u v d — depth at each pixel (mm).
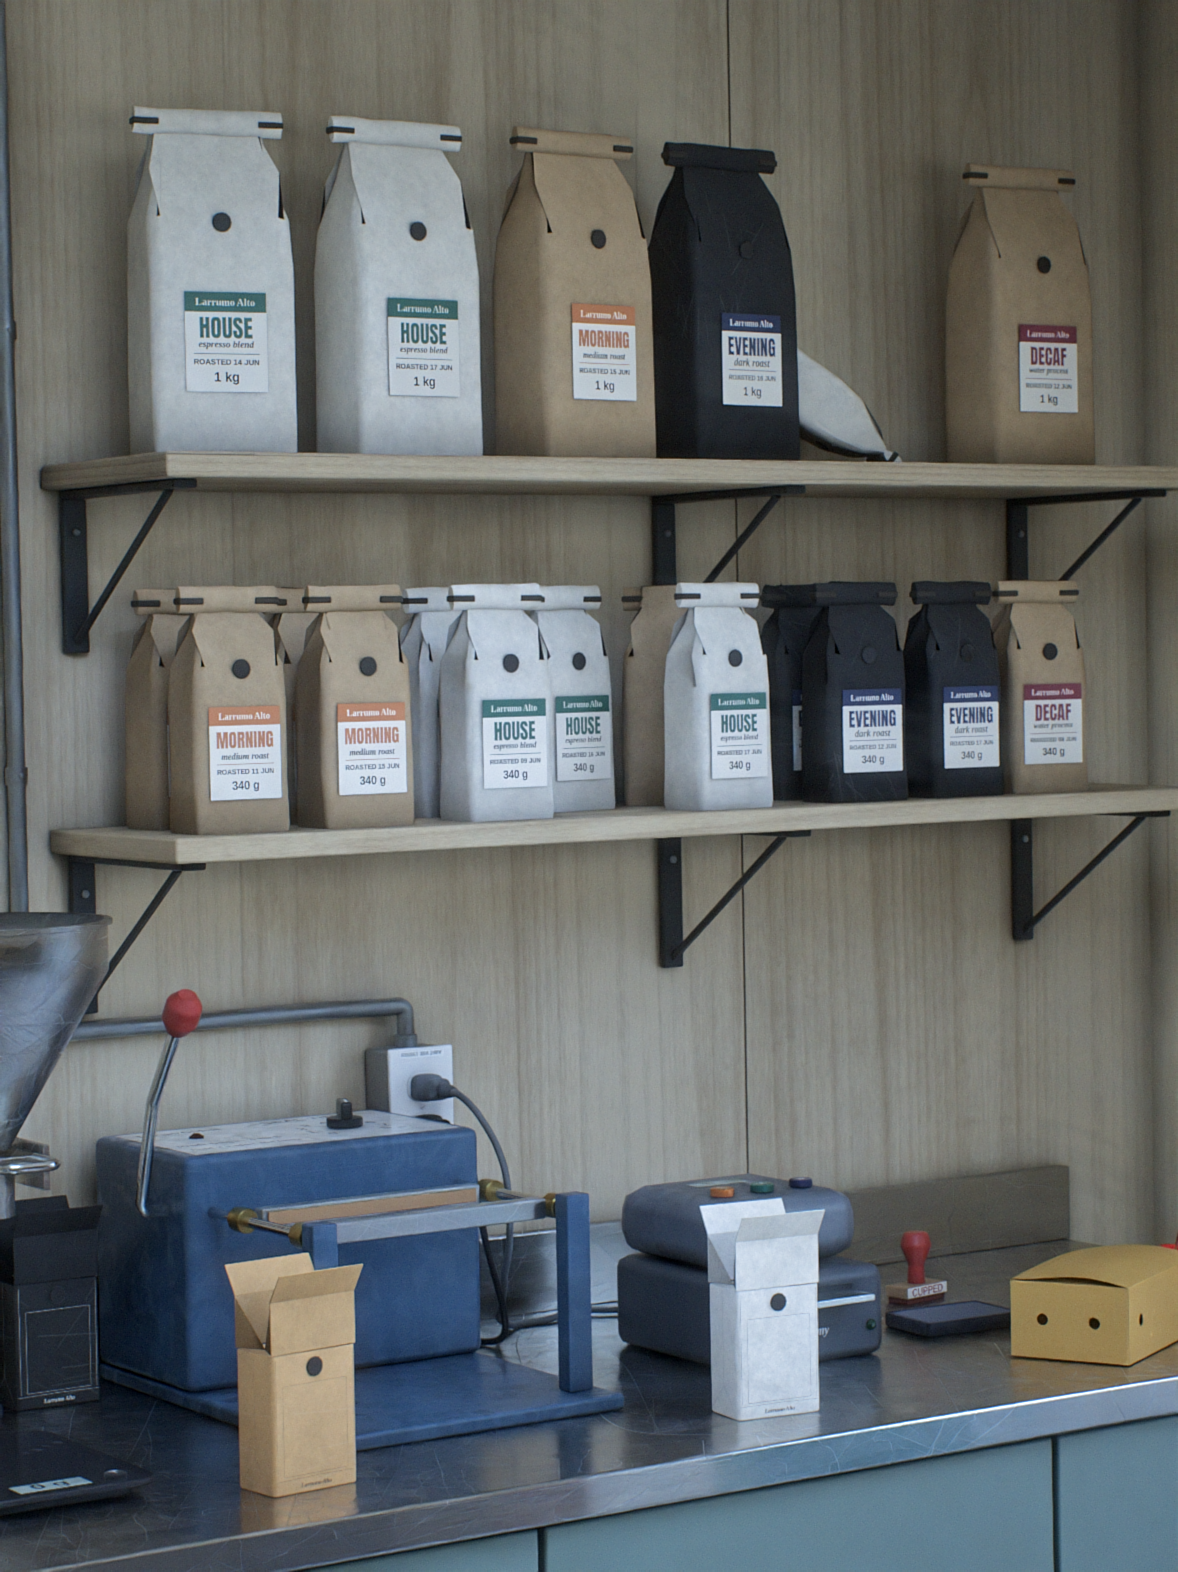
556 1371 3274
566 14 3576
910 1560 3063
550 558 3579
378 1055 3449
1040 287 3672
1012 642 3650
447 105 3503
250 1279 2851
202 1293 3135
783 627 3605
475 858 3538
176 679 3151
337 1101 3307
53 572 3283
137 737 3240
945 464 3528
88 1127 3314
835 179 3764
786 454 3517
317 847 3148
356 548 3457
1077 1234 3979
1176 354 3959
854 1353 3308
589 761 3458
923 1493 3069
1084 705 3682
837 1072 3791
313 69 3420
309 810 3212
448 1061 3466
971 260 3671
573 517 3593
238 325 3182
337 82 3435
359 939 3468
